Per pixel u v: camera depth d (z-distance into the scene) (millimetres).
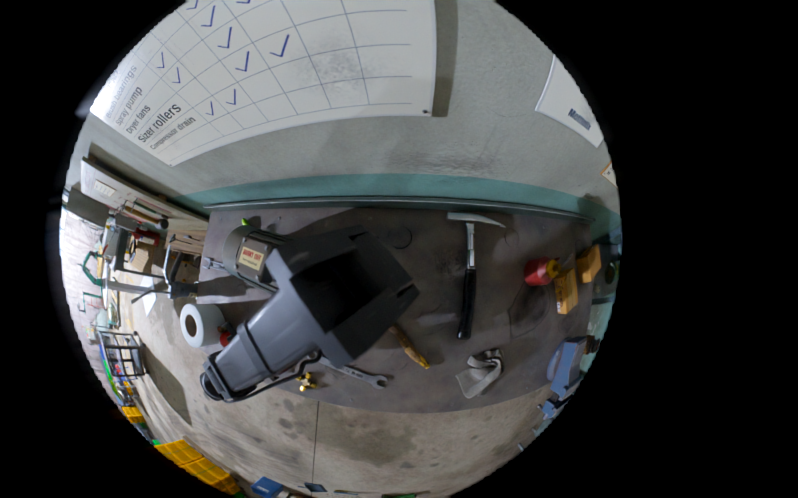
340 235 161
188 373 1575
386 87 191
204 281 651
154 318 1945
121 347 1349
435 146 293
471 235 442
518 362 327
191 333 504
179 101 187
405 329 452
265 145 338
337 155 361
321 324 110
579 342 176
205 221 825
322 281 146
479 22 66
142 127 210
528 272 370
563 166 200
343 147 335
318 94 213
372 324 115
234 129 277
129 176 407
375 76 178
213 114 234
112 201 550
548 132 157
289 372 491
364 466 913
